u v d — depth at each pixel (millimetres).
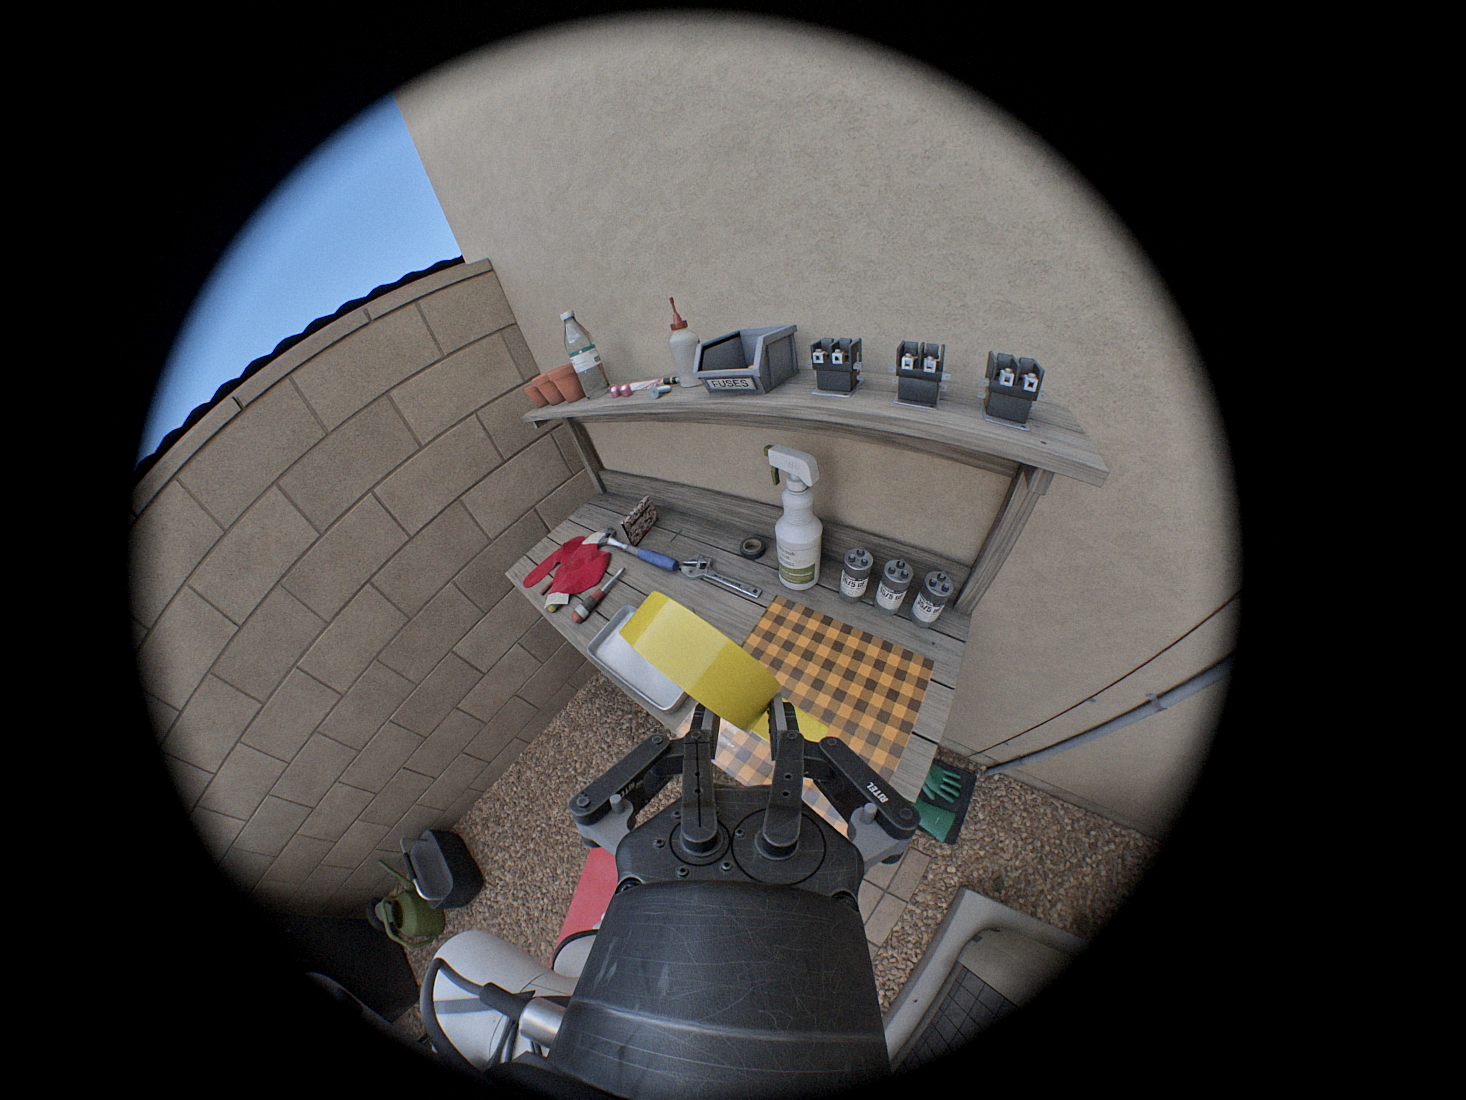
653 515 903
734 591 667
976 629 507
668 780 134
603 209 370
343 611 643
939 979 316
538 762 1307
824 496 594
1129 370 118
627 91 172
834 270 290
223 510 314
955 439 221
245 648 398
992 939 306
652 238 385
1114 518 207
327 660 614
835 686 465
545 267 549
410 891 731
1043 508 290
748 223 296
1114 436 166
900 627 494
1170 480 125
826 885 58
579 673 1528
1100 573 252
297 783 512
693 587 707
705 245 356
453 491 840
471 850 1001
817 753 121
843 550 609
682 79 144
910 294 254
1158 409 109
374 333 487
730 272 374
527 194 390
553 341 755
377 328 487
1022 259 139
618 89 171
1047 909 318
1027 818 555
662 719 513
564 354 772
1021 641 431
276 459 402
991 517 366
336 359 440
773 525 704
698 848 75
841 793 102
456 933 686
